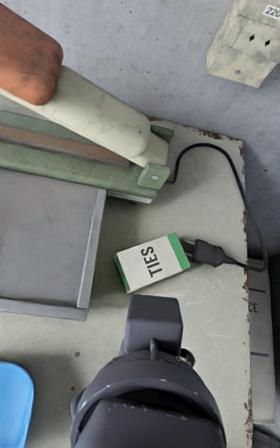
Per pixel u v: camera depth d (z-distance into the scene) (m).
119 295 0.385
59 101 0.275
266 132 0.511
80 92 0.285
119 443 0.108
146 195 0.394
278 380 1.002
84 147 0.378
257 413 0.879
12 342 0.339
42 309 0.306
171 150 0.483
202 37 0.366
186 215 0.449
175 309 0.176
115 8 0.344
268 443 0.948
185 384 0.127
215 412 0.127
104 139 0.312
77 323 0.362
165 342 0.161
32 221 0.350
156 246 0.382
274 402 0.901
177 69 0.412
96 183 0.379
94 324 0.366
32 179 0.368
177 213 0.446
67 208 0.366
